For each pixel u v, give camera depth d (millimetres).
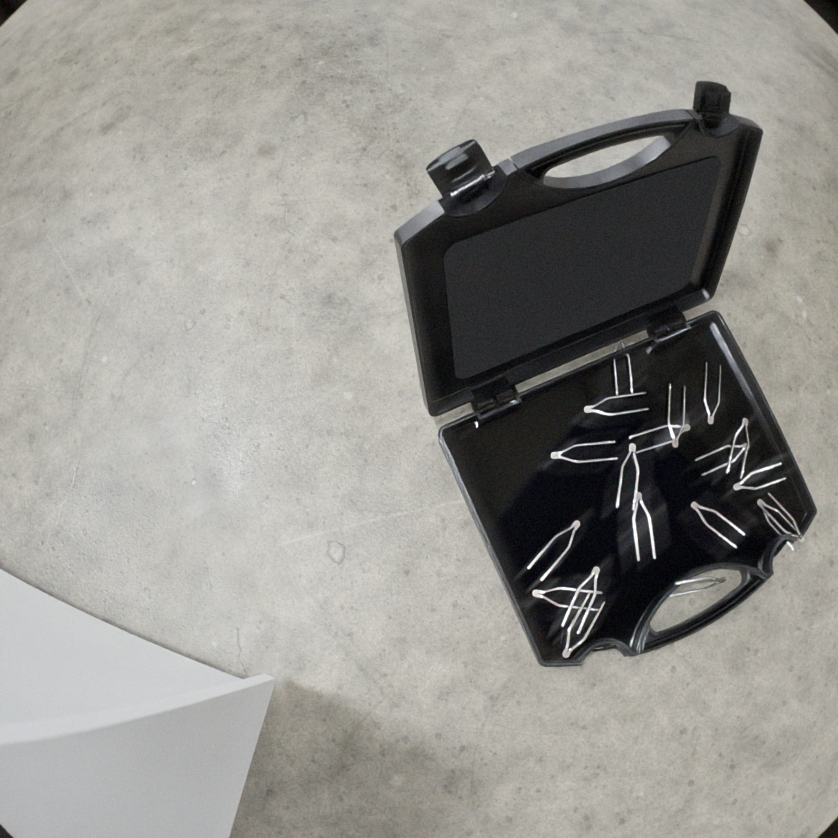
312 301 852
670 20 999
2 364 835
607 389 820
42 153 928
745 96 954
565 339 800
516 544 774
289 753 715
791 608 751
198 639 748
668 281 782
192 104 941
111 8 1025
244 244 874
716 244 759
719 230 737
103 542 775
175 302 854
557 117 928
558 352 810
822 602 751
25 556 769
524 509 784
